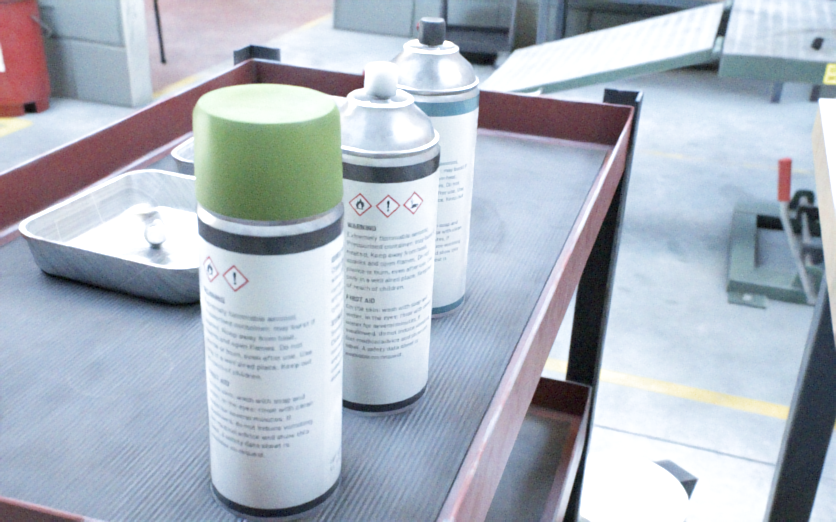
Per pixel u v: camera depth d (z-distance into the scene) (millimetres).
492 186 883
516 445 1084
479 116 1031
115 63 3687
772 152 3558
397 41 4973
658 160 3445
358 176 484
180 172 845
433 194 507
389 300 515
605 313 1042
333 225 416
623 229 2872
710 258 2708
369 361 530
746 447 1913
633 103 977
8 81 3497
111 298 660
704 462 1862
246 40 4838
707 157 3489
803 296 2461
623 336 2289
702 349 2249
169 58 4444
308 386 438
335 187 411
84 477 490
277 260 404
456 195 620
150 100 3828
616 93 979
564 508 987
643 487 1336
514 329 643
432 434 532
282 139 384
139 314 641
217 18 5251
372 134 480
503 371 594
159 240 728
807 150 3587
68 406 545
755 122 3889
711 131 3769
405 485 492
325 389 447
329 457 467
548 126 1011
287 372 429
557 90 2440
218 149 389
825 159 821
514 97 1010
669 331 2320
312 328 426
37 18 3535
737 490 1792
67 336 613
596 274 1065
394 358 532
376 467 504
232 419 443
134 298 661
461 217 631
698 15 2718
